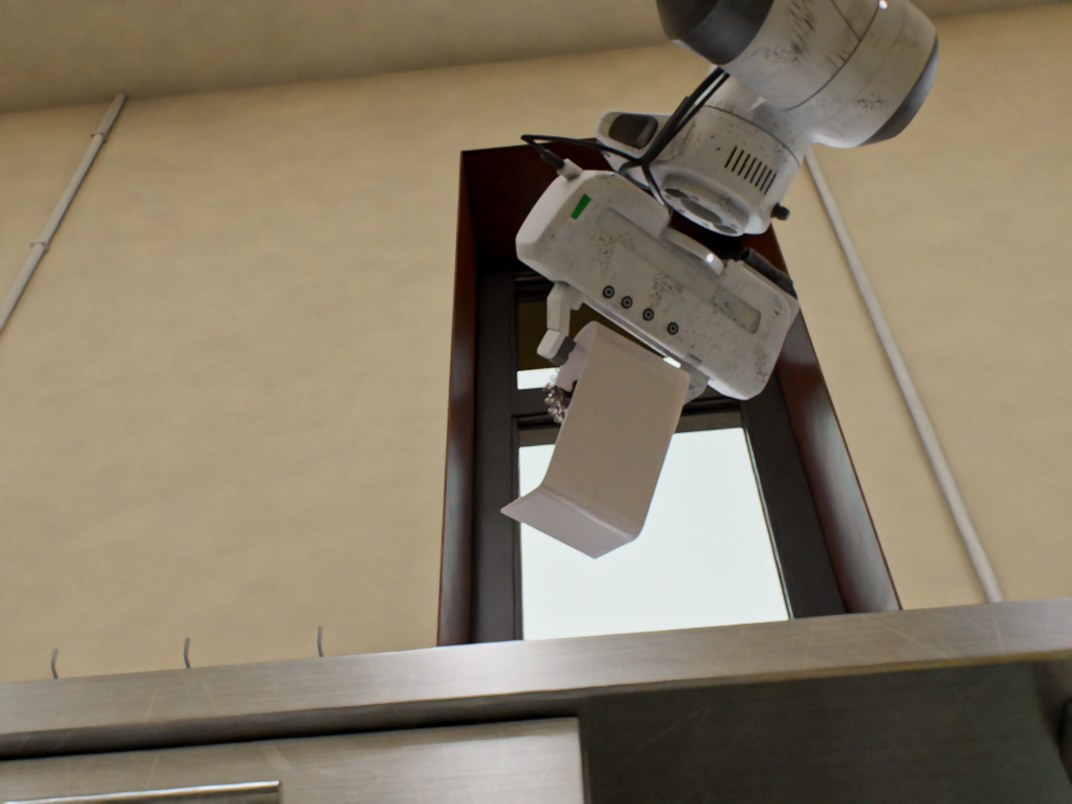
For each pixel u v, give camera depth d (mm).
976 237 2179
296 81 2996
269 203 2538
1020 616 695
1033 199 2256
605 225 916
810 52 833
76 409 2052
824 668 682
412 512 1776
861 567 1752
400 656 718
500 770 667
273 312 2219
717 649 699
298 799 665
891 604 1590
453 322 2138
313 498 1820
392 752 683
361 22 2925
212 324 2209
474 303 2591
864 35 834
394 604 1641
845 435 1810
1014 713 695
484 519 2117
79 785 687
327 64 2975
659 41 2951
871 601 1707
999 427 1790
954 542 1626
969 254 2140
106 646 1634
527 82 2867
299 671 717
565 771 662
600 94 2778
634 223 921
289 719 696
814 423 2015
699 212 975
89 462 1939
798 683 683
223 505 1829
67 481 1908
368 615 1630
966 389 1863
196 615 1661
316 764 682
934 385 1878
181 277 2346
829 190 2313
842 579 1899
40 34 2936
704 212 975
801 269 2156
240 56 2965
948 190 2310
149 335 2202
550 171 2656
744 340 966
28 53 2959
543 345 931
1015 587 1557
